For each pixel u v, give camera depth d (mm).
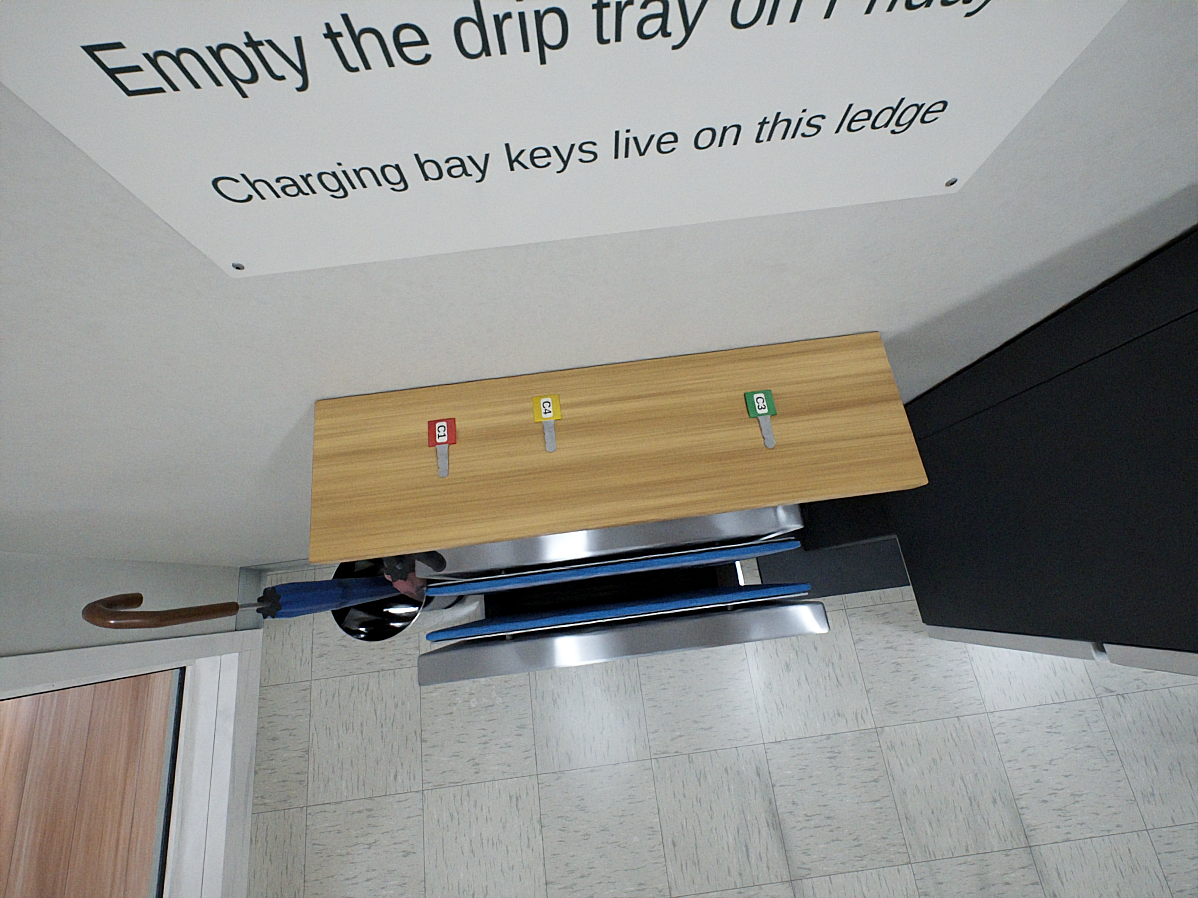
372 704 1380
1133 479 399
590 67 185
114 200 219
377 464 415
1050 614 488
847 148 236
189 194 215
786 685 1374
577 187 238
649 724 1353
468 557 784
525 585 824
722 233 291
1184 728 1326
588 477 408
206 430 468
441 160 215
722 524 791
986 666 1378
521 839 1282
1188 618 373
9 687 819
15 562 860
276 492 705
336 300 306
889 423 417
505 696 1379
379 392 437
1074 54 204
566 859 1268
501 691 1383
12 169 199
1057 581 477
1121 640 424
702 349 436
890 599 1433
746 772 1316
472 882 1258
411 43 169
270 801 1317
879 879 1244
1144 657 409
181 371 362
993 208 300
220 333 323
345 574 1059
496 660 740
